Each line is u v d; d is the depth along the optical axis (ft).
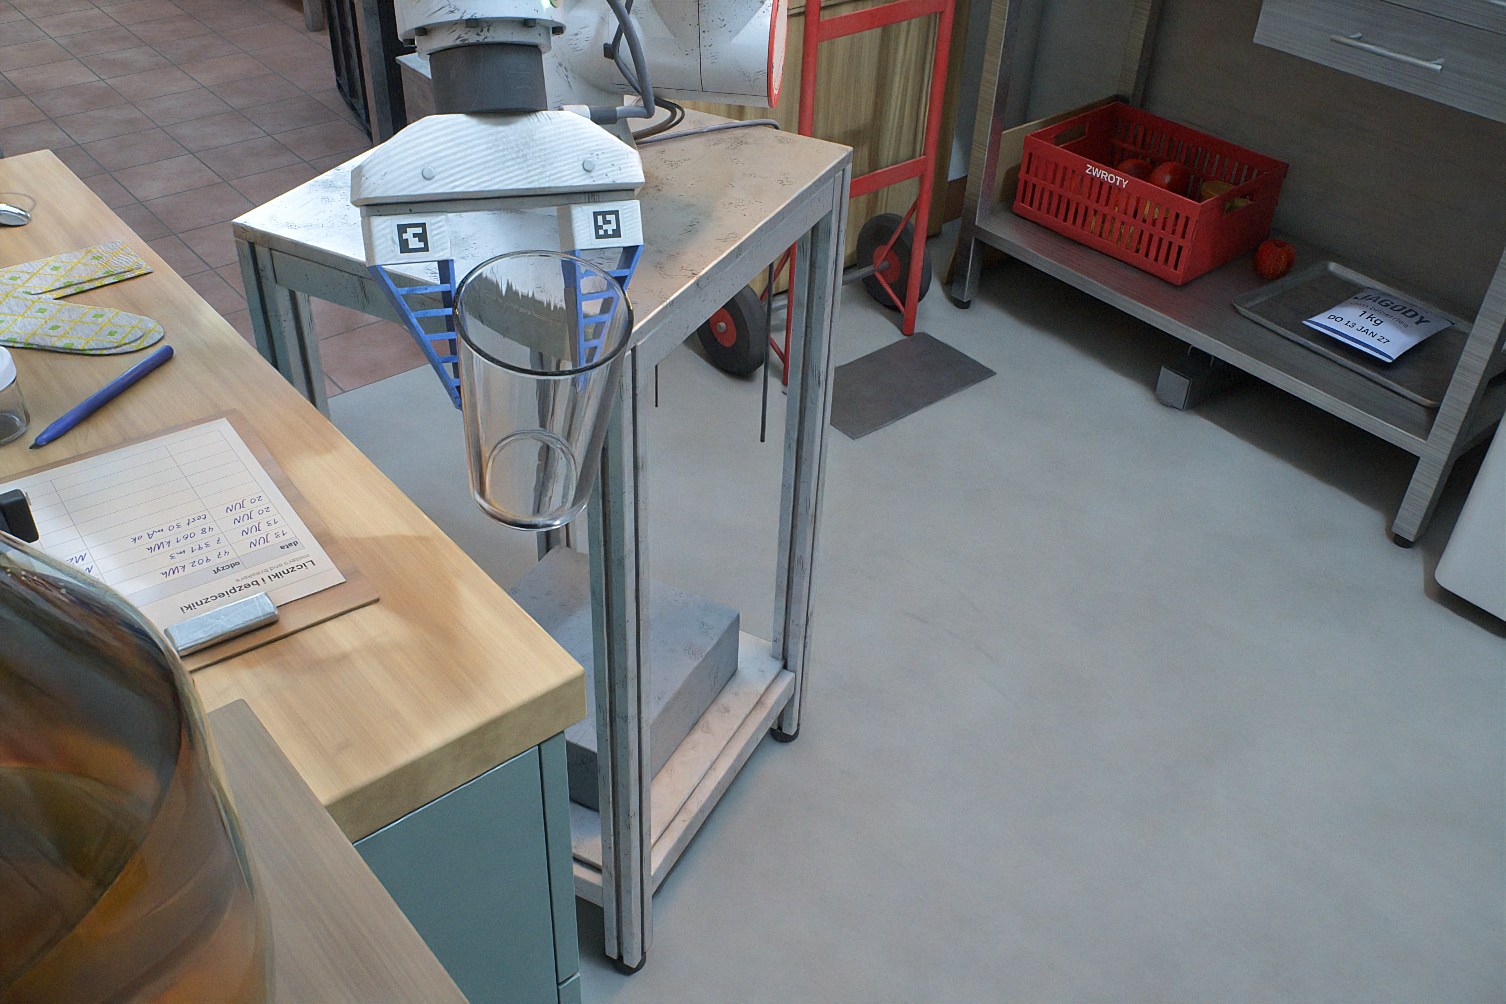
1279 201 9.210
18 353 3.367
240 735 1.832
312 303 9.220
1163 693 6.547
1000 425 8.343
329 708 2.460
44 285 3.605
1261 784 6.112
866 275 9.150
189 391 3.261
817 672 6.574
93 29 13.283
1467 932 5.525
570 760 5.123
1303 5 6.801
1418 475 7.274
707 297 3.956
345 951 1.575
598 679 4.342
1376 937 5.489
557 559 5.888
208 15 13.732
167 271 3.725
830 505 7.637
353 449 3.097
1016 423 8.368
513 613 2.679
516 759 2.559
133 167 10.823
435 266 3.834
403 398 8.339
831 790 5.991
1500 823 5.985
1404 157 8.457
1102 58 9.875
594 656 4.290
